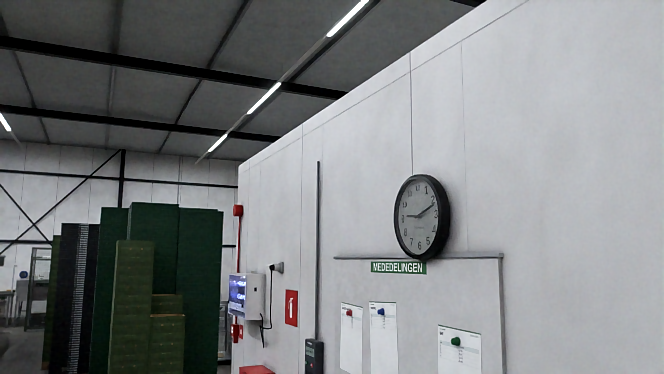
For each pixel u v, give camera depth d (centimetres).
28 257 1726.5
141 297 590.6
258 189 377.7
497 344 143.7
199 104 1341.6
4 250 1690.9
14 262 1707.8
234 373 403.2
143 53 1016.1
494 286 146.4
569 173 127.3
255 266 370.9
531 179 138.4
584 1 126.7
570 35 129.9
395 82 207.7
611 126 117.6
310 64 1043.8
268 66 1078.2
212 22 882.4
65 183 1803.2
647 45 111.0
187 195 1975.0
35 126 1574.3
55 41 963.9
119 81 1175.1
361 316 217.0
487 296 148.7
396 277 194.2
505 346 142.8
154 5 825.5
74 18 871.9
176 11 844.7
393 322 193.7
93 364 697.7
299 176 301.1
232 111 1401.4
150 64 1020.8
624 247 112.6
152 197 1919.8
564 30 131.7
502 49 152.2
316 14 851.1
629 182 112.6
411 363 181.3
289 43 964.4
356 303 222.2
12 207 1726.3
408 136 196.0
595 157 120.9
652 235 107.1
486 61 158.3
